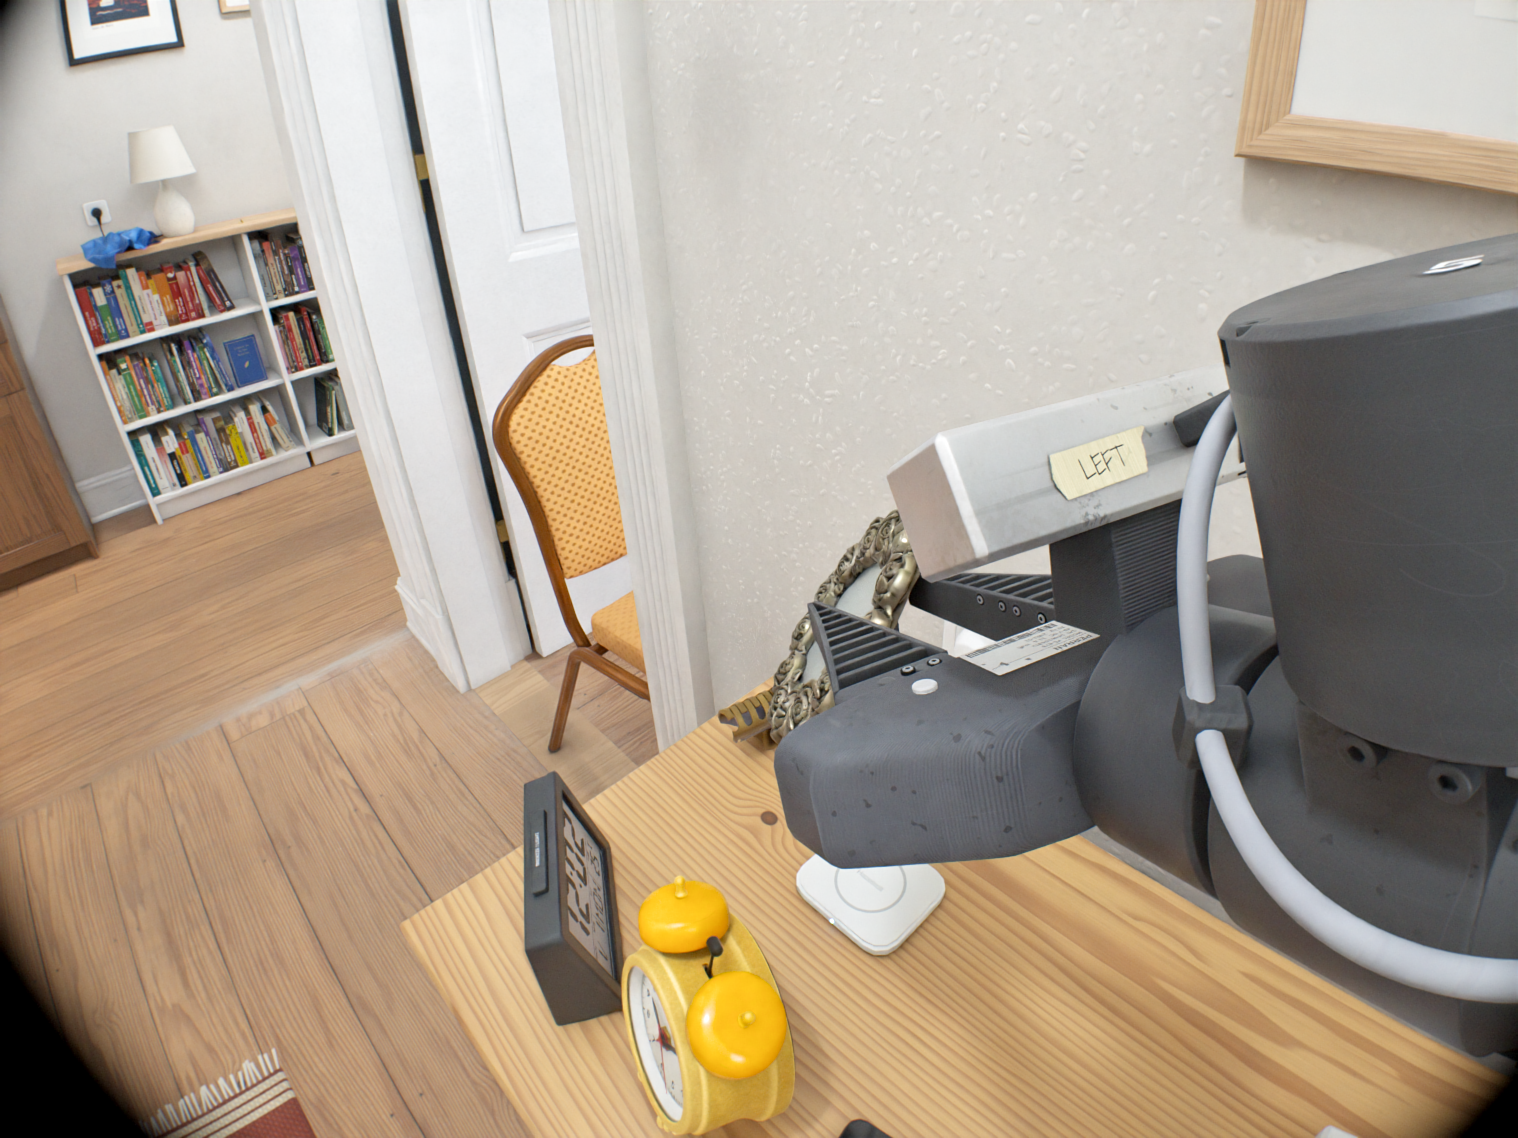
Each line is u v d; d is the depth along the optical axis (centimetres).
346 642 216.3
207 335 272.7
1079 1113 42.8
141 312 254.8
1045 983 50.1
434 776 174.5
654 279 75.9
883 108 52.9
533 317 176.2
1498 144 29.4
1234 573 20.6
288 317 291.6
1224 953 50.9
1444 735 8.2
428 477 173.7
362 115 140.6
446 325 167.9
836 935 53.9
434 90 145.5
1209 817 12.4
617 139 70.0
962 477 14.2
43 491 236.5
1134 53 40.4
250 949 135.4
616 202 75.5
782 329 68.0
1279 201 38.2
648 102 69.3
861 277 59.7
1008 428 14.8
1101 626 16.5
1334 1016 46.1
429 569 181.6
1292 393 8.7
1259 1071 43.7
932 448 14.5
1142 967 50.6
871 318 60.4
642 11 65.9
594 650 154.4
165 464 273.8
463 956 52.4
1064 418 15.3
